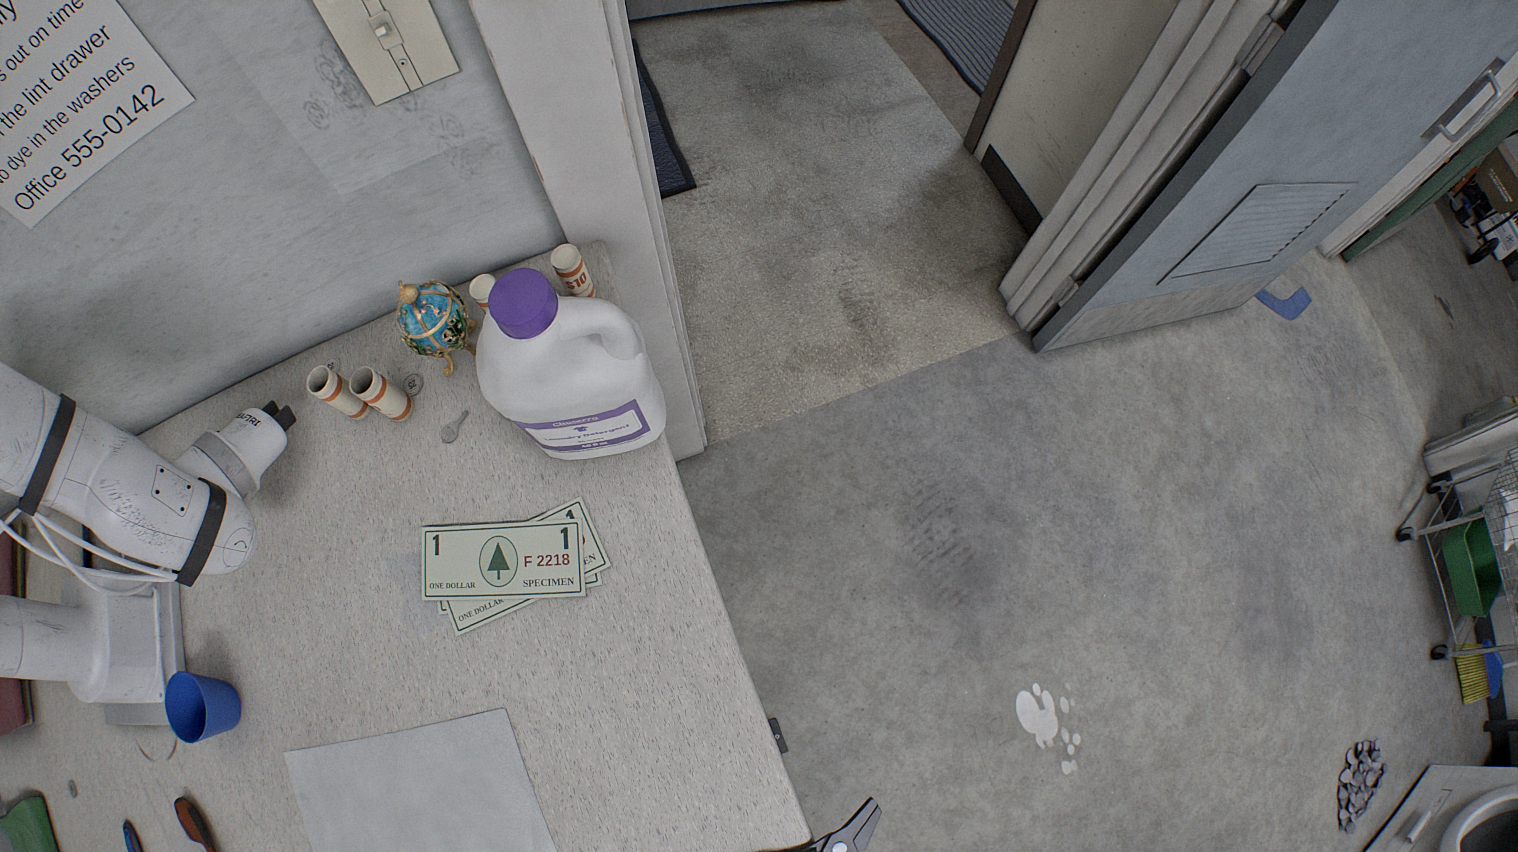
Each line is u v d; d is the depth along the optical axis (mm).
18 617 260
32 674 261
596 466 513
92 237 303
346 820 388
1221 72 674
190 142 301
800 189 1729
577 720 435
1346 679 1113
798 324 1565
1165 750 1122
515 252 584
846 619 1295
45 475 217
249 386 548
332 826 385
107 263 331
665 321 806
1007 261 1634
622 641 459
